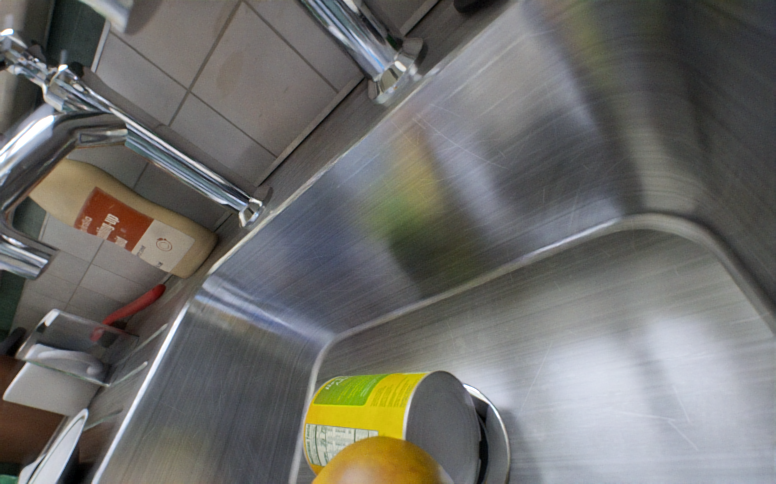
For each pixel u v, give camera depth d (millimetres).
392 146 216
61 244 503
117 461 259
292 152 357
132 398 295
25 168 196
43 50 231
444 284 309
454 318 293
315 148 281
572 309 225
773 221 121
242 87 299
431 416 199
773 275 143
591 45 156
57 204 324
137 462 266
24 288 614
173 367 312
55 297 633
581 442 185
